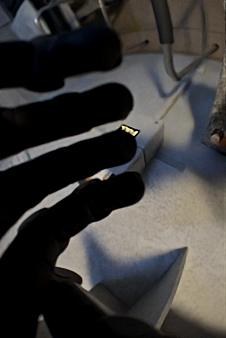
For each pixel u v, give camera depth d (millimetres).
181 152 316
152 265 222
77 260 276
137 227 272
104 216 69
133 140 60
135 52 836
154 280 205
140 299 184
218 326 84
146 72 587
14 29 392
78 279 51
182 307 153
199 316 125
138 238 260
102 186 65
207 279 166
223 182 242
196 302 148
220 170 257
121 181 61
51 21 372
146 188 307
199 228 223
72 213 58
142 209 287
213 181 254
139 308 147
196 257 198
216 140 155
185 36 508
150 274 214
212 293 144
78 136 492
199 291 159
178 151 321
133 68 664
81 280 51
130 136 60
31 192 52
